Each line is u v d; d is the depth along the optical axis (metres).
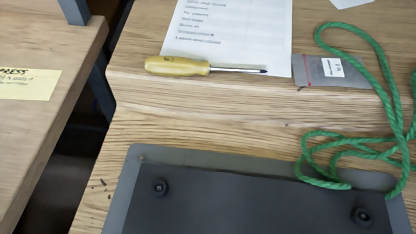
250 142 0.492
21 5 0.666
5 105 0.537
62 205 1.167
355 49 0.494
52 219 1.137
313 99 0.453
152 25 0.532
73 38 0.637
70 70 0.585
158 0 0.573
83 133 1.555
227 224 0.373
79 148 1.506
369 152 0.476
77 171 1.246
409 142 0.493
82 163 1.267
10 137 0.499
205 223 0.374
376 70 0.468
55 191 1.199
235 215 0.380
